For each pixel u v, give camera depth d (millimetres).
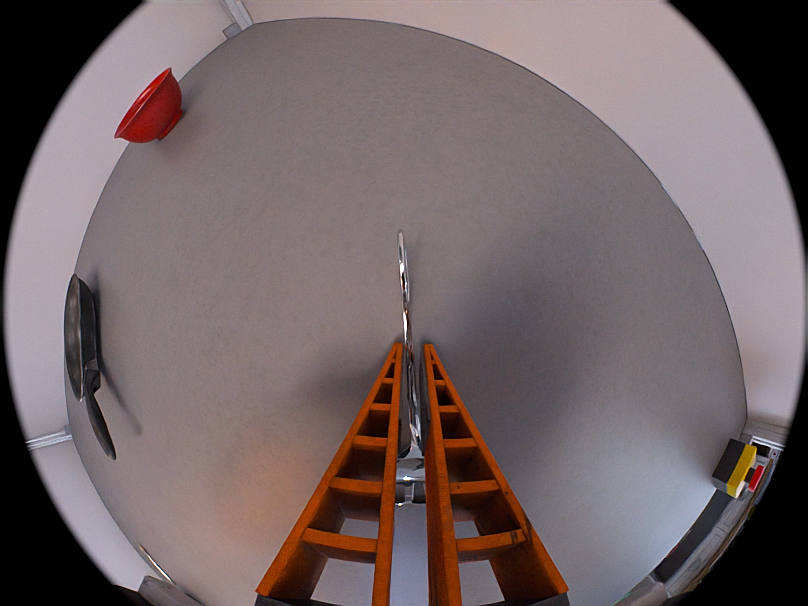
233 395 118
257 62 144
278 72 138
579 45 69
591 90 98
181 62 139
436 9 102
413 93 125
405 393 113
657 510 87
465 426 57
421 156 120
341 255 119
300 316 118
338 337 116
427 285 115
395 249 117
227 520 112
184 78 166
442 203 118
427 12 109
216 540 111
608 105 98
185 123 144
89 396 85
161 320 126
